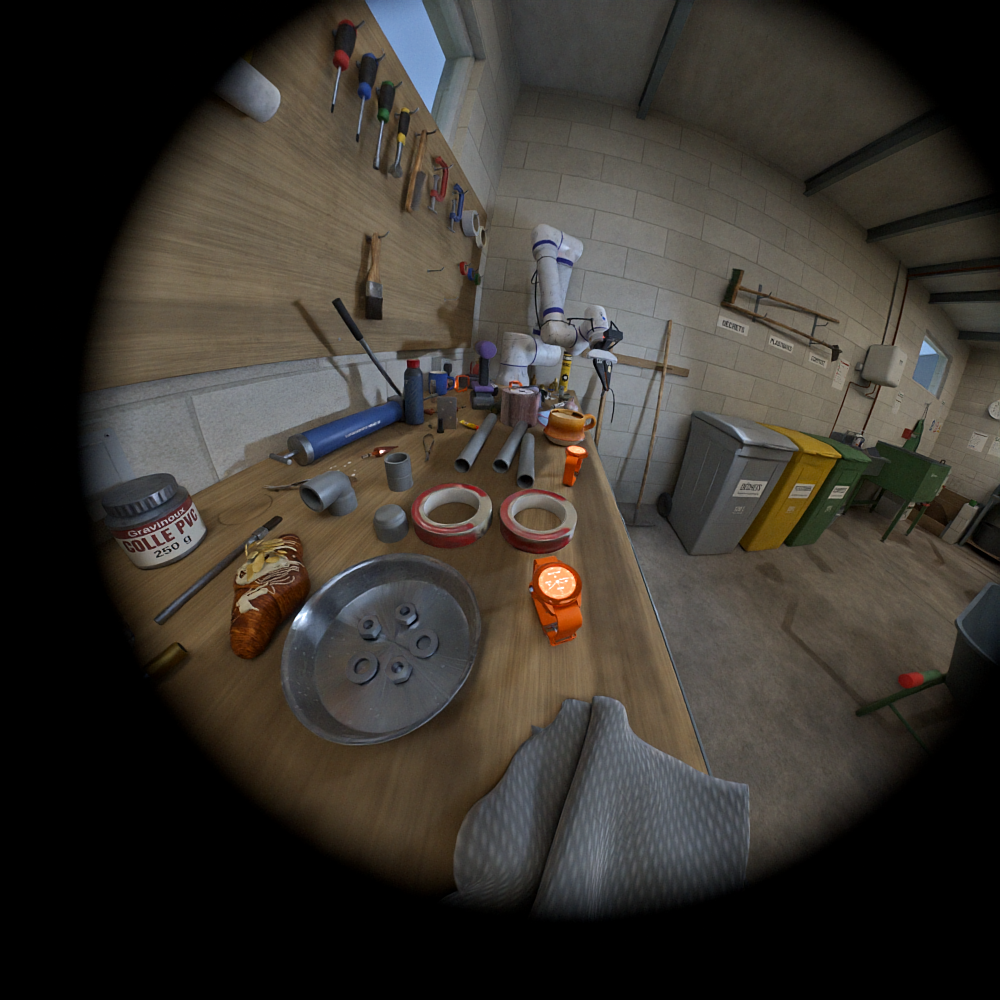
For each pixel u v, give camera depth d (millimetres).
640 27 505
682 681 693
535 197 1191
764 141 942
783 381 1654
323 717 71
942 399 1833
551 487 430
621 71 759
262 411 286
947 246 797
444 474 403
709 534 1339
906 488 1414
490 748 95
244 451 256
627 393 1640
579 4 433
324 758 60
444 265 826
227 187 130
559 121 1010
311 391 394
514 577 239
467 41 426
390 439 481
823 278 1365
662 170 1139
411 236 580
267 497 228
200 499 171
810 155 880
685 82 742
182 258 115
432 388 775
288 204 223
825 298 1421
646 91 804
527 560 266
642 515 1803
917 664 503
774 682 639
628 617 210
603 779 74
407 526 262
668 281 1397
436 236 709
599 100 957
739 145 1045
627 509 1856
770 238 1280
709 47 519
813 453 1139
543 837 51
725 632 896
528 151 1078
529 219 1239
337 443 373
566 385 1405
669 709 128
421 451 462
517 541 275
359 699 93
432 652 137
